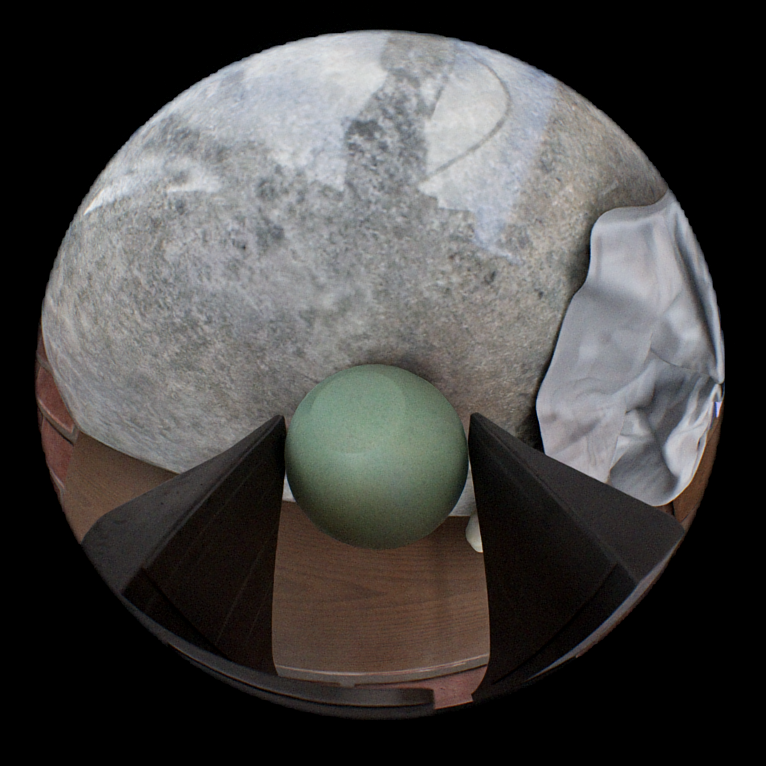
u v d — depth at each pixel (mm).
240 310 89
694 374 78
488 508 73
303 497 72
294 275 81
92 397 121
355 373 78
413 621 160
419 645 144
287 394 117
